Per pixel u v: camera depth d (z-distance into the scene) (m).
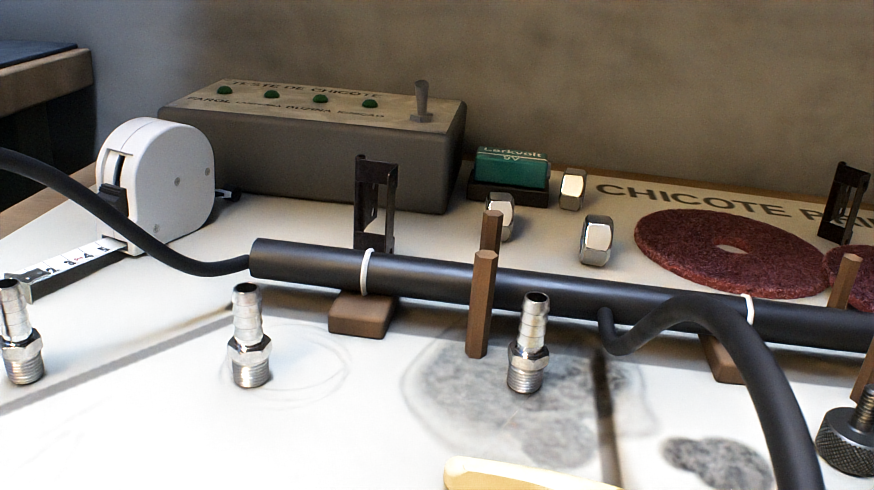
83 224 0.366
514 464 0.208
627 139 0.530
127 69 0.554
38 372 0.240
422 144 0.396
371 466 0.218
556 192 0.471
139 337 0.272
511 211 0.377
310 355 0.272
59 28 0.546
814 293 0.355
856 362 0.297
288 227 0.383
